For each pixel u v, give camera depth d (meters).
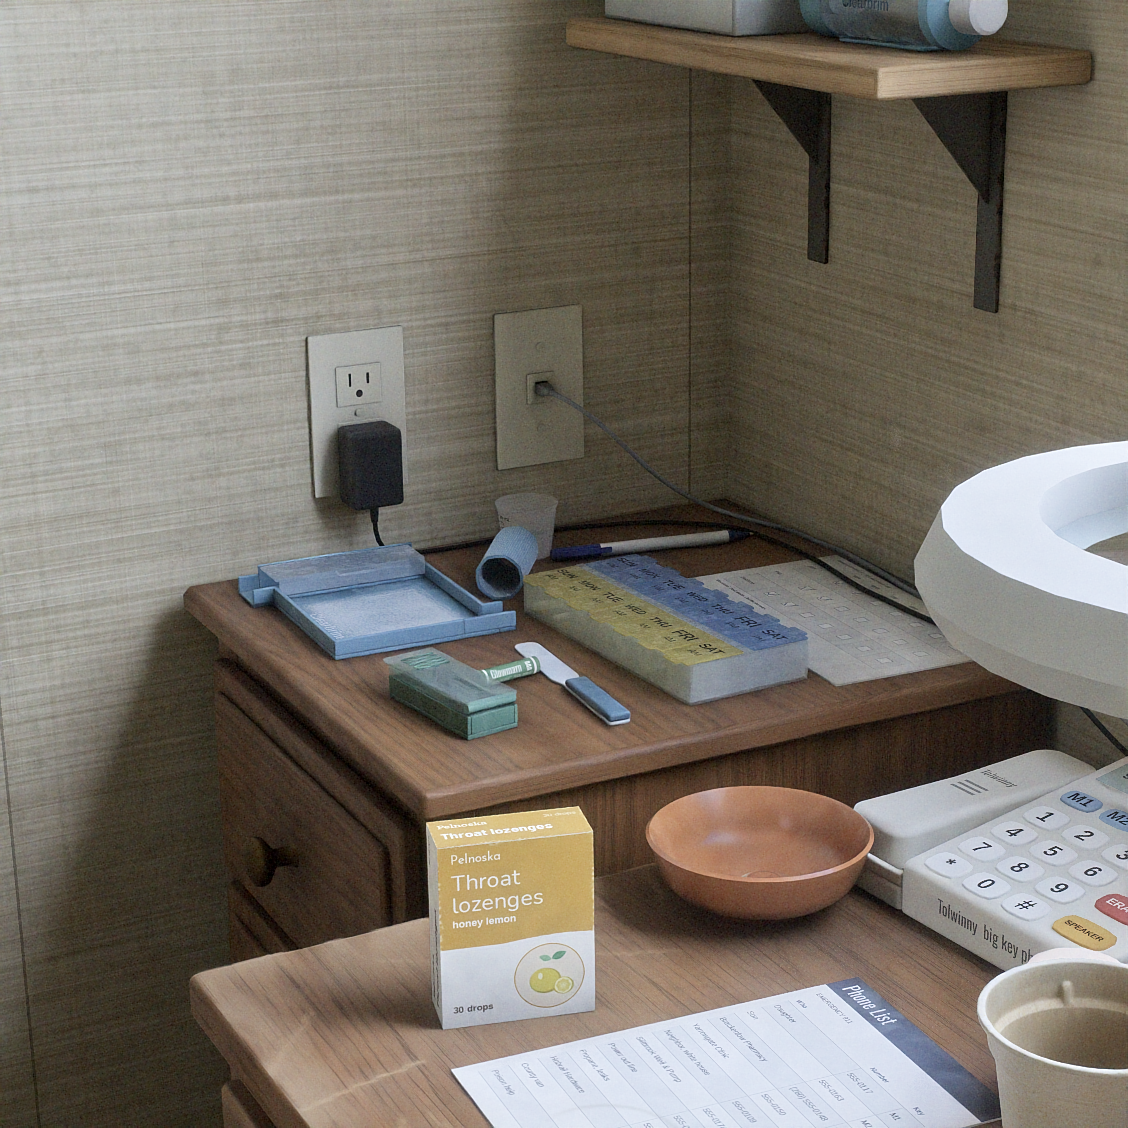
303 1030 1.127
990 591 0.594
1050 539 0.612
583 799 1.311
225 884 1.678
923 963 1.182
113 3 1.474
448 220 1.619
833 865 1.259
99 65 1.480
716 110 1.692
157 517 1.579
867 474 1.611
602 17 1.585
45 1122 1.663
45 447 1.531
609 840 1.327
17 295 1.495
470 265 1.636
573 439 1.706
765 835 1.290
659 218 1.695
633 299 1.703
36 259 1.495
